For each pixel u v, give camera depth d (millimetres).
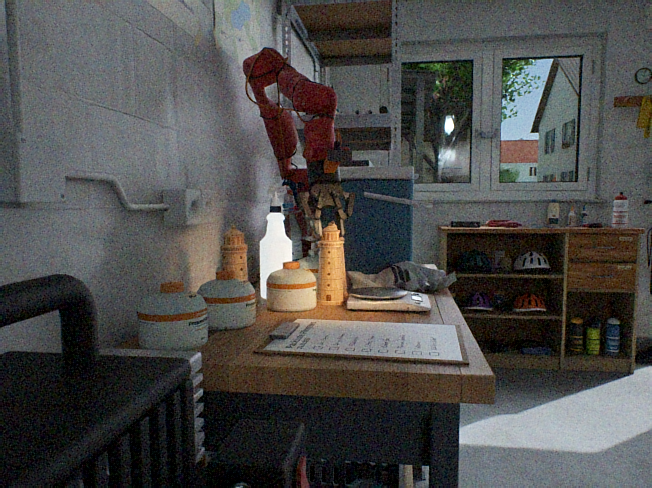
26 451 213
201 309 798
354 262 1464
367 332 872
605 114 3152
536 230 2929
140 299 934
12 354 349
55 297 293
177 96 1079
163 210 1011
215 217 1307
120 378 301
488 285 3333
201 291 914
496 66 3291
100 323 810
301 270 1078
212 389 722
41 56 672
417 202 1409
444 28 3238
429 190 3423
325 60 2784
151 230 973
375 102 3340
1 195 585
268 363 719
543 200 3218
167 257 1042
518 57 3280
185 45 1118
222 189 1357
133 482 278
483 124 3341
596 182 3271
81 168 759
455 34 3231
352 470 1325
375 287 1170
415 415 768
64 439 223
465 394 672
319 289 1136
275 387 708
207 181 1251
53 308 296
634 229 2855
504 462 1955
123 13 867
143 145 939
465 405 2502
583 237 2908
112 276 842
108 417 248
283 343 806
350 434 785
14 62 606
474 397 671
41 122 673
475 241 3319
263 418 803
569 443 2106
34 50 659
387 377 685
